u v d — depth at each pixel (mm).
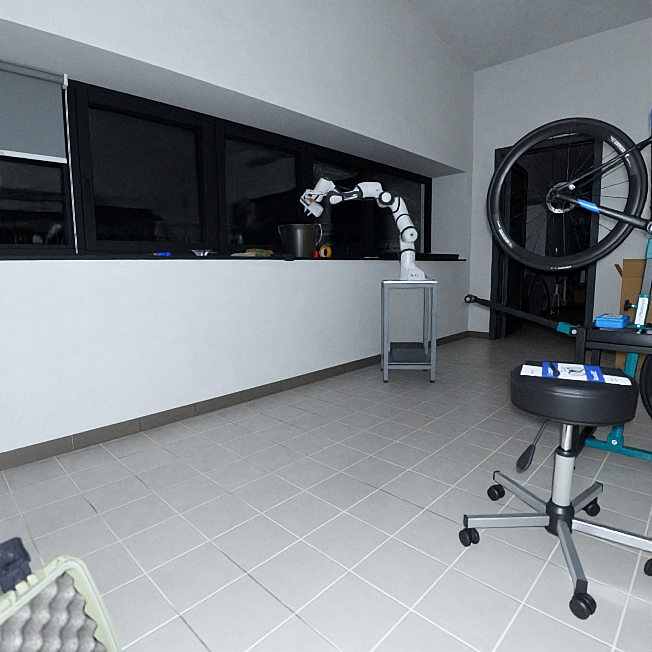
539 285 6250
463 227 4737
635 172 1598
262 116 2847
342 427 2226
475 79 4576
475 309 4905
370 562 1190
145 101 2474
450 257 4580
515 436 2062
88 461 1838
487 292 4779
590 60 3786
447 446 1966
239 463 1822
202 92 2423
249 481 1665
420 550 1237
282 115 2836
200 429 2216
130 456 1891
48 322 1836
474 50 4185
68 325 1898
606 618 959
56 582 608
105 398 2047
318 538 1303
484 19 3711
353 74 3146
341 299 3274
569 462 1176
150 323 2184
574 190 1807
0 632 517
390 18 3415
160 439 2085
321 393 2835
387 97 3476
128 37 1959
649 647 871
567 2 3381
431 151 4053
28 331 1782
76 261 1898
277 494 1567
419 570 1153
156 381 2235
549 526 1217
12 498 1521
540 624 954
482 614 992
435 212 4961
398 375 3276
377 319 3641
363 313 3491
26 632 554
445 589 1079
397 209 3007
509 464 1770
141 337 2155
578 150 6729
